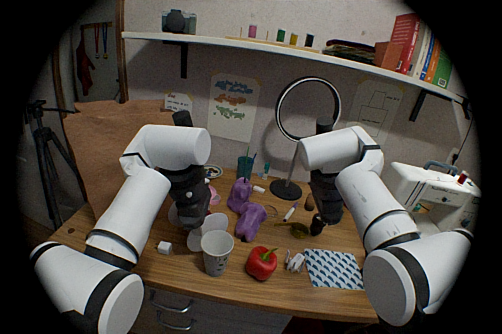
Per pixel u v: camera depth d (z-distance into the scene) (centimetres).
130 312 20.2
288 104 85.2
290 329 103.2
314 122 87.6
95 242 22.7
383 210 24.9
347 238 70.4
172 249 57.2
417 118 80.3
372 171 30.1
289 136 76.6
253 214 64.0
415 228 22.8
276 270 56.1
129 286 19.4
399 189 57.7
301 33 71.3
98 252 22.4
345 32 69.0
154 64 82.8
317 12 67.0
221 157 101.8
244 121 90.9
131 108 59.0
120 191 27.6
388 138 86.6
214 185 87.3
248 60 78.4
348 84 78.1
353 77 76.5
